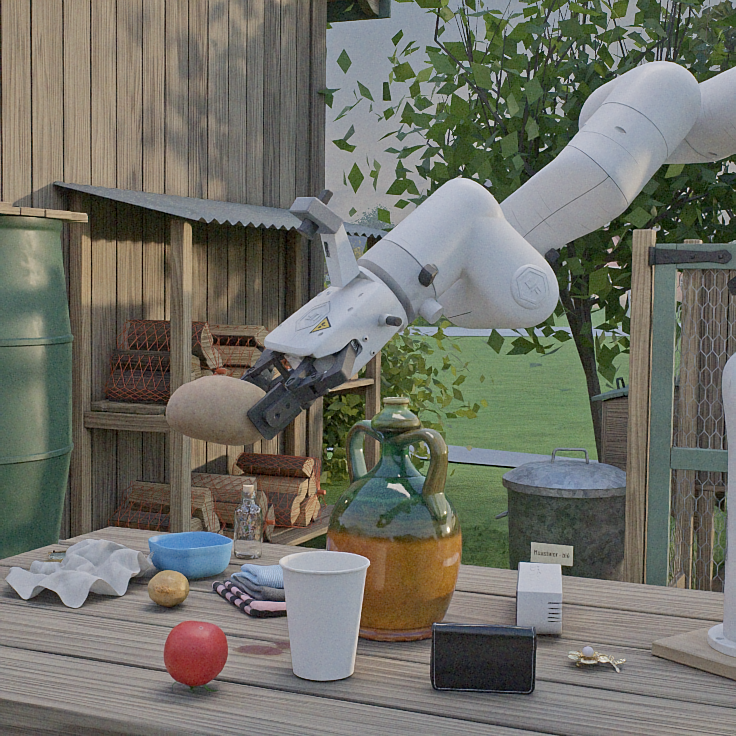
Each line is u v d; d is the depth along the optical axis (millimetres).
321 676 1218
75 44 4085
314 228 1091
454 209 1133
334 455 7234
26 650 1312
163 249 4606
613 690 1217
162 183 4583
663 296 3504
